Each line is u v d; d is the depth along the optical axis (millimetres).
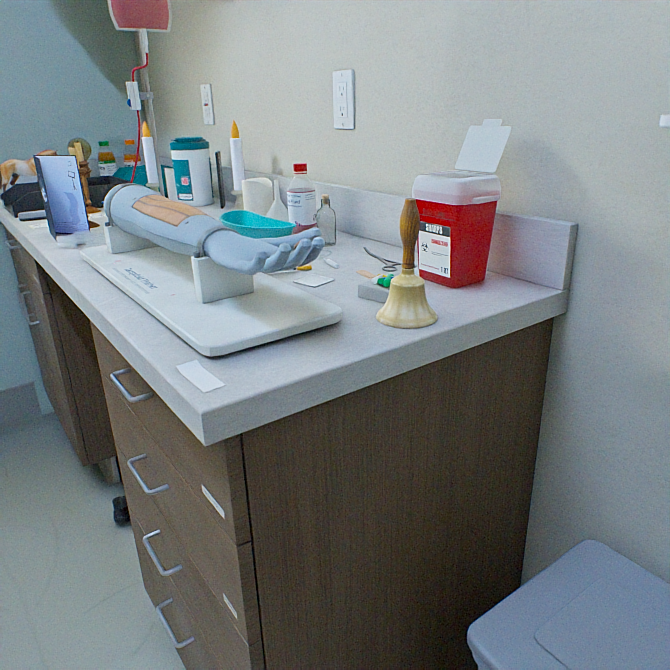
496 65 873
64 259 1114
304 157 1366
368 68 1108
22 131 1956
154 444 869
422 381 753
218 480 645
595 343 849
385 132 1113
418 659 960
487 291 858
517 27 829
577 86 777
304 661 781
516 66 846
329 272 977
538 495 1014
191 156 1599
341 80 1175
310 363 639
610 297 812
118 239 1059
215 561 740
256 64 1443
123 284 878
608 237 793
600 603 763
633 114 726
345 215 1251
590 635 718
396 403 736
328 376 626
